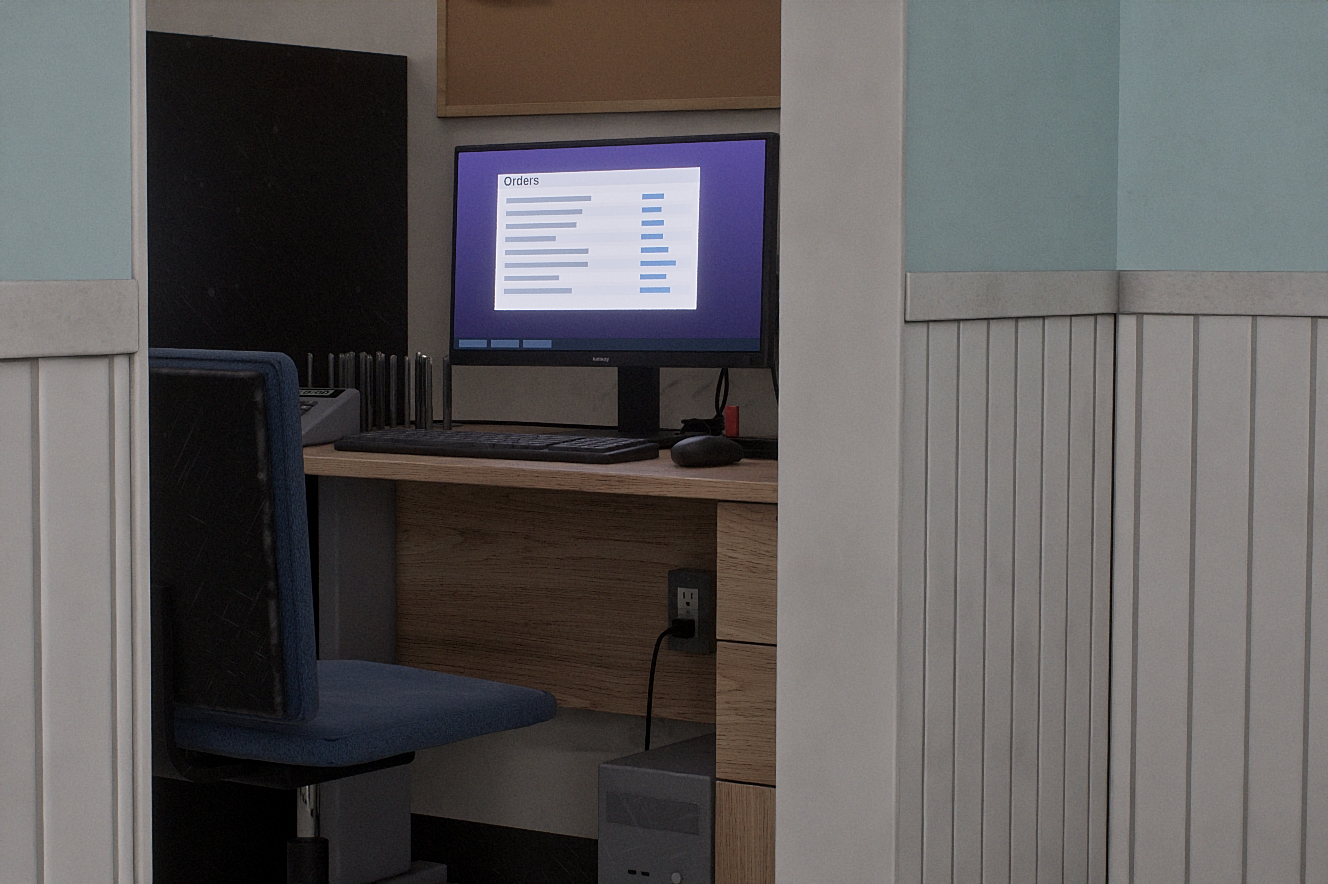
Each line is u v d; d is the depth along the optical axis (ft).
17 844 5.407
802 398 8.521
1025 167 9.039
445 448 12.118
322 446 12.698
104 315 5.511
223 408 10.379
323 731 10.631
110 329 5.527
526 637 13.718
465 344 13.248
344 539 13.787
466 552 13.890
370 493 13.944
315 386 14.062
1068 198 9.325
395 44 14.635
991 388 8.901
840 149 8.403
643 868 11.608
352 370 13.685
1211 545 9.544
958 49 8.608
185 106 13.183
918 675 8.551
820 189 8.447
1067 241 9.331
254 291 13.646
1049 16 9.145
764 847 11.043
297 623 10.447
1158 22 9.545
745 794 11.078
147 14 15.566
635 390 13.067
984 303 8.777
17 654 5.387
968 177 8.699
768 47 13.357
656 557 13.279
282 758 10.669
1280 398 9.382
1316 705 9.373
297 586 10.425
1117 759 9.776
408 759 11.597
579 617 13.540
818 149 8.444
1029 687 9.226
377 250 14.435
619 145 12.789
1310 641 9.376
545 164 13.012
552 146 12.996
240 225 13.541
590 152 12.875
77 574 5.510
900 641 8.413
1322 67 9.242
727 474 11.219
